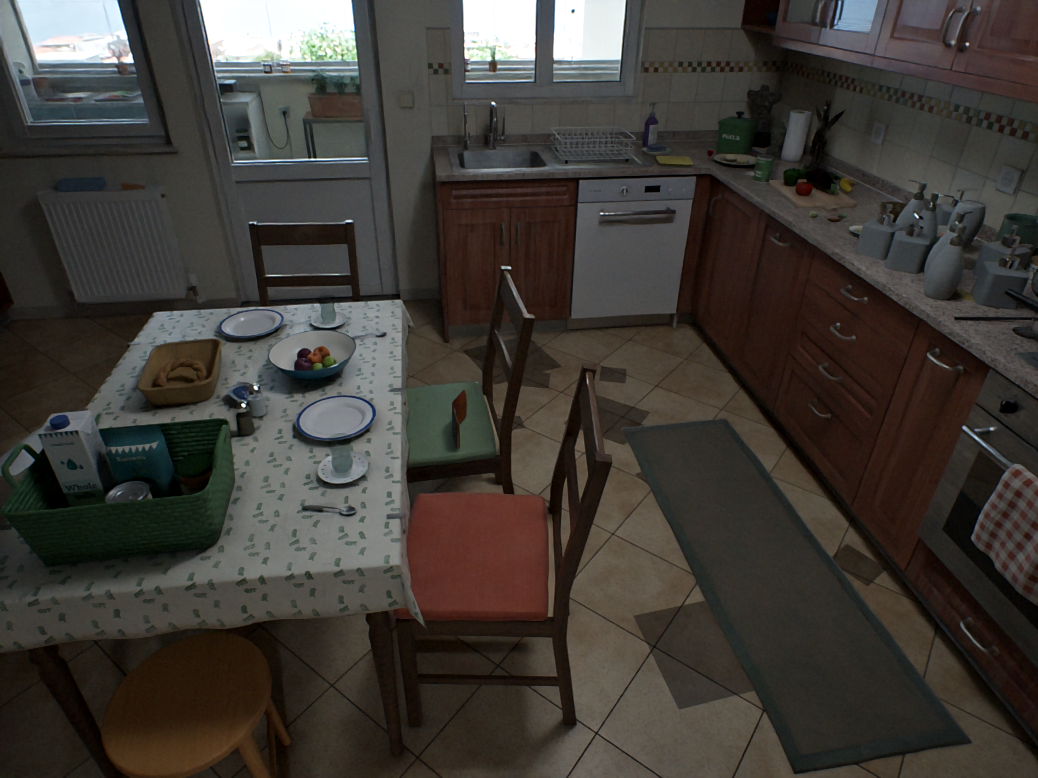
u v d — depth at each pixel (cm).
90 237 347.3
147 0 309.0
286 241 253.0
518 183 319.7
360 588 129.4
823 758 171.9
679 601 214.5
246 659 144.2
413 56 336.8
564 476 179.8
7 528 134.7
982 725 180.3
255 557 129.1
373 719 180.0
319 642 200.2
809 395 259.8
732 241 315.1
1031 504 154.7
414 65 339.0
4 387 317.5
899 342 207.5
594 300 357.5
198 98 340.5
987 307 193.8
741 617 208.9
